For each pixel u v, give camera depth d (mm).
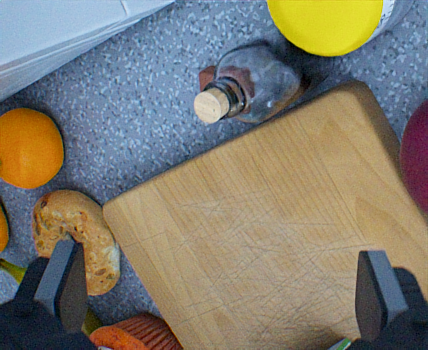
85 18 417
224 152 492
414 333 176
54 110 583
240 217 500
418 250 450
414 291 206
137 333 561
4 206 644
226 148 491
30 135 550
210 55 506
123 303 606
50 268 193
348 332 487
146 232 541
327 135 457
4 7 374
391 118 463
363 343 162
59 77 572
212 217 510
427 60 445
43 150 552
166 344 570
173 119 533
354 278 474
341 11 389
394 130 464
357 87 454
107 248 569
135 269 556
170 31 516
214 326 537
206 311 536
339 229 470
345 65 467
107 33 479
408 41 447
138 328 565
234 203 499
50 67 511
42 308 171
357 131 448
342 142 454
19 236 646
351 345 161
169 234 531
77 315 200
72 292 194
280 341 514
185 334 552
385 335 175
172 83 525
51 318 168
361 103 447
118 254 581
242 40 493
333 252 476
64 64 566
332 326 491
